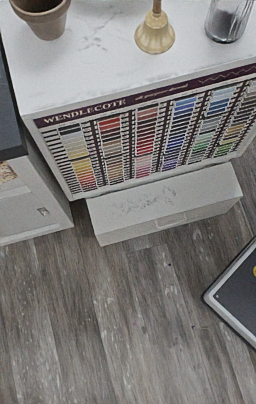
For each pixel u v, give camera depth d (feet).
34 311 5.225
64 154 3.346
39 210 4.387
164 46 2.592
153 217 4.364
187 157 4.270
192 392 4.950
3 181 3.528
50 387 4.986
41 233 5.087
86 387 4.980
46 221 4.882
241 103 3.307
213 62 2.594
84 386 4.983
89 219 5.538
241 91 3.138
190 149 4.055
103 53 2.623
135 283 5.300
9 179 3.548
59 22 2.483
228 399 4.925
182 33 2.654
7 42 2.653
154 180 4.525
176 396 4.940
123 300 5.245
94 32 2.665
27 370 5.041
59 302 5.250
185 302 5.229
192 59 2.602
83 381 4.998
